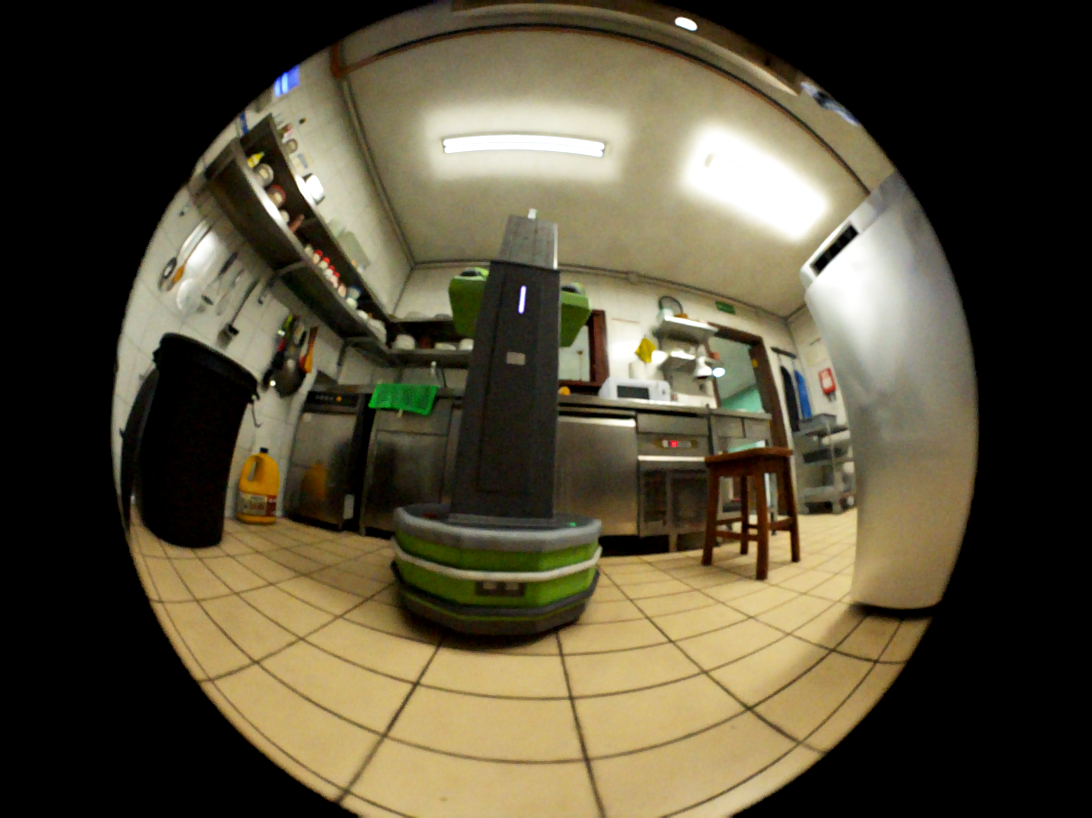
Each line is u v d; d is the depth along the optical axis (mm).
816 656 172
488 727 188
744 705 158
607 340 2105
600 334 2146
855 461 330
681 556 1075
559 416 1299
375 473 1151
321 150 628
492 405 584
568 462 1225
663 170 1254
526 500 545
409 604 439
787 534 1140
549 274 736
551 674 321
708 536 918
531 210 1088
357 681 205
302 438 1052
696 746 117
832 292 353
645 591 696
